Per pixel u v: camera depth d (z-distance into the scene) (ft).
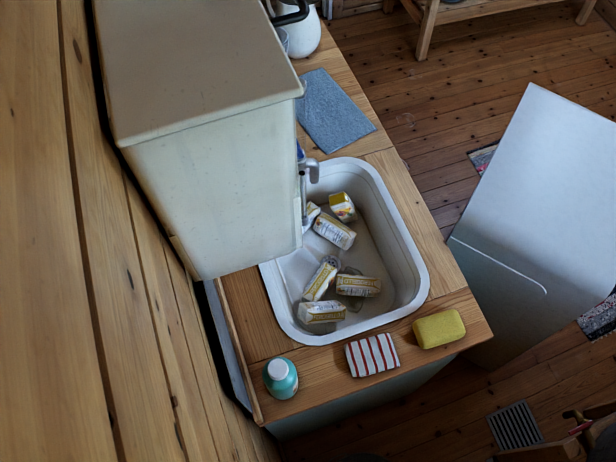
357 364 3.084
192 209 1.760
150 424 0.945
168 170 1.526
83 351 0.727
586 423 3.954
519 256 3.541
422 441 5.453
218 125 1.430
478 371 5.814
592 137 3.883
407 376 3.819
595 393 5.634
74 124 1.090
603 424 4.112
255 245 2.176
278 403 3.036
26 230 0.653
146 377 1.040
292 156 1.732
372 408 5.372
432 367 3.908
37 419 0.512
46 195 0.775
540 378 5.749
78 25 1.452
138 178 1.565
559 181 3.678
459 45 8.437
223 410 2.078
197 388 1.629
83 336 0.748
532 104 4.047
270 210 1.959
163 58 1.482
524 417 5.536
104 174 1.259
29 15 0.936
